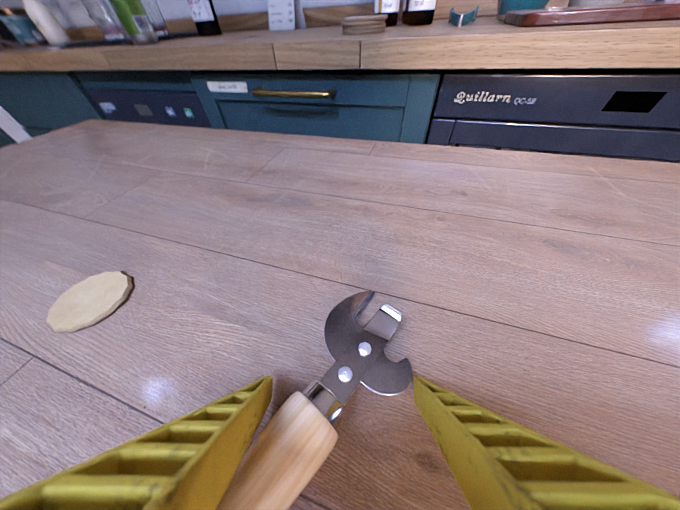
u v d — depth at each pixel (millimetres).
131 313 147
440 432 76
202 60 468
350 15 749
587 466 51
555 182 224
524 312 133
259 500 68
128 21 515
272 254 176
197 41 548
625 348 117
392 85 407
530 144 413
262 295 151
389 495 86
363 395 109
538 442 60
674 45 270
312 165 277
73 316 142
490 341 123
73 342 135
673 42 269
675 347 116
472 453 57
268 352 125
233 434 68
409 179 243
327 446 81
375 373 106
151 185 263
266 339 130
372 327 122
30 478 94
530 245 169
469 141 441
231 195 239
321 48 387
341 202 220
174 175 277
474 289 146
